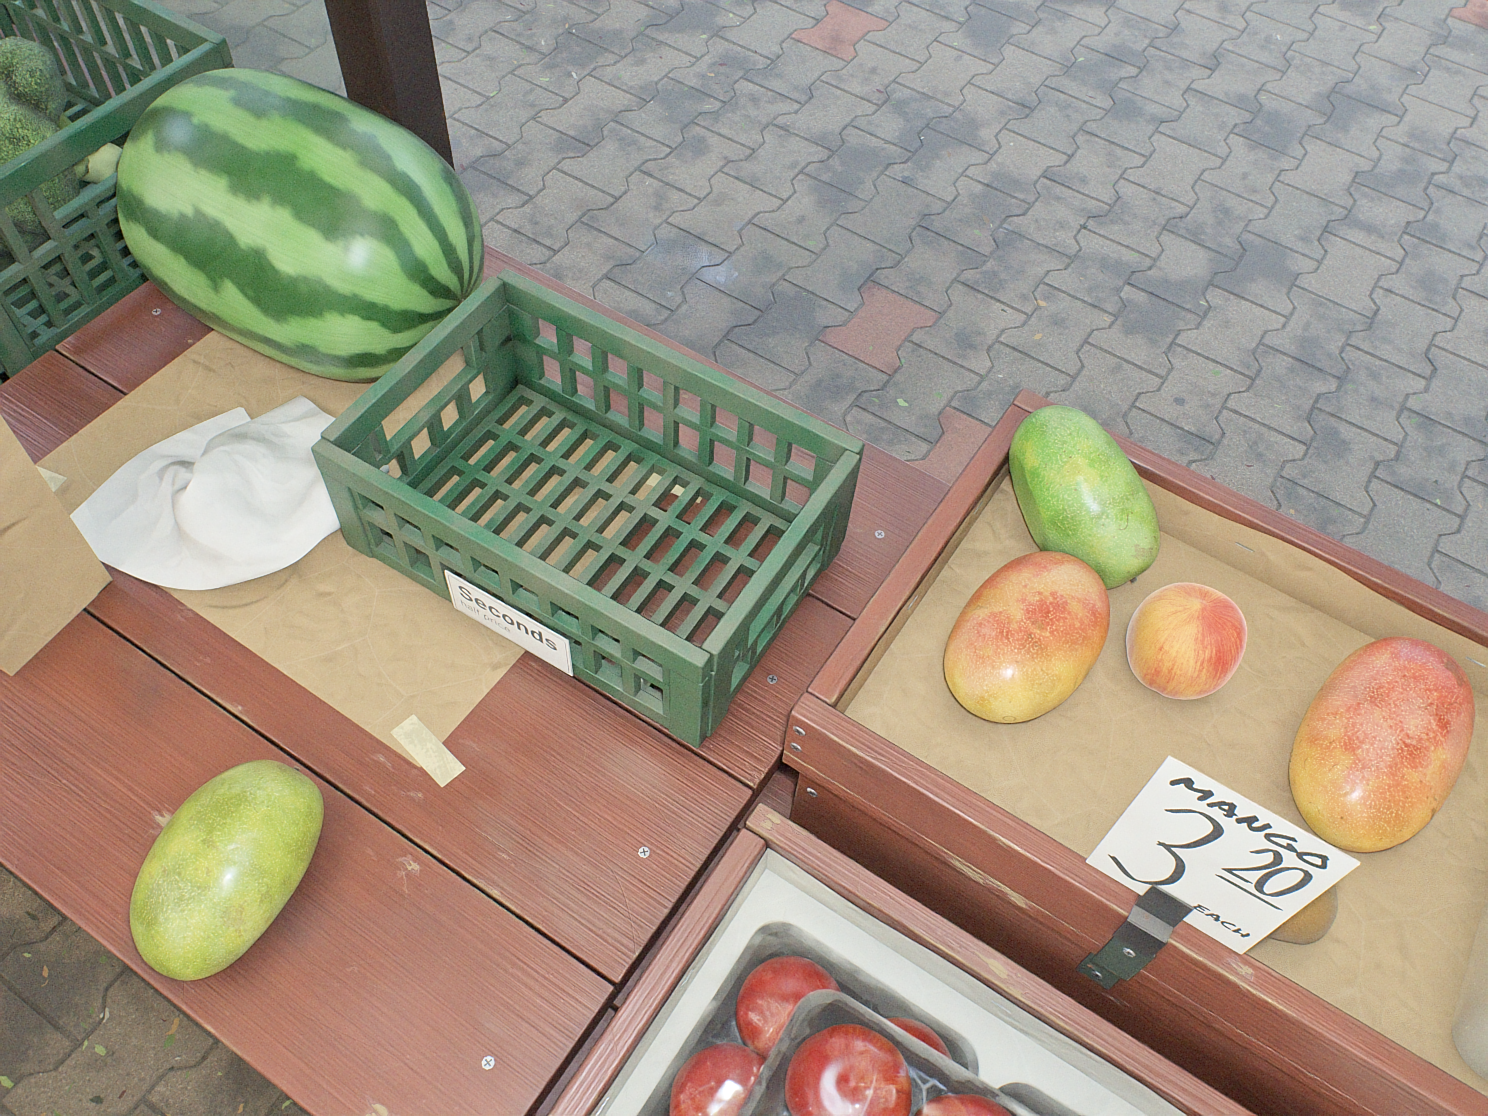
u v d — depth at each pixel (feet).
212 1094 4.922
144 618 2.766
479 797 2.565
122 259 3.583
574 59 8.988
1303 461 7.139
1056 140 8.739
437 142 3.821
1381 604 2.514
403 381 2.712
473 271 3.011
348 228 2.737
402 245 2.792
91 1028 5.046
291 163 2.742
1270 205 8.454
